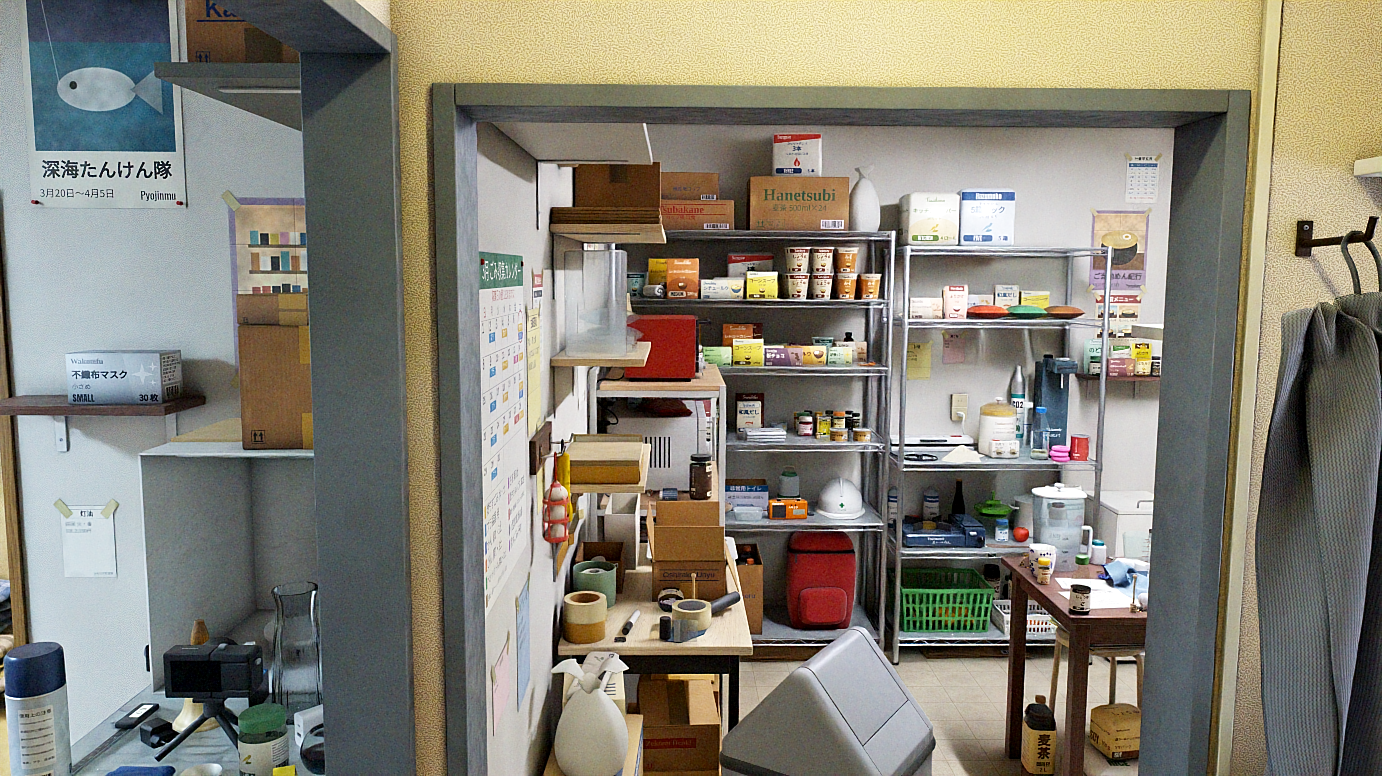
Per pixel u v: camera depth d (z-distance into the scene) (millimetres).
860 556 4594
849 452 4541
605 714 2014
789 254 4034
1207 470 1123
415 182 1083
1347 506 998
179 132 1907
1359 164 1087
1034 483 4571
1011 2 1073
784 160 4136
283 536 1973
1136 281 4477
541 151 1896
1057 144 4406
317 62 1039
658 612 2578
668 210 4020
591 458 2368
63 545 1990
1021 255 4457
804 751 2022
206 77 1185
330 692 1112
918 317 4070
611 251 3991
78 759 1440
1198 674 1149
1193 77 1085
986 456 4553
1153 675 1244
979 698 3875
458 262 1087
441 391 1099
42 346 1948
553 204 2329
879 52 1076
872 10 1071
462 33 1067
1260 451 1131
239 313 1602
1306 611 1029
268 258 1936
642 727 2290
